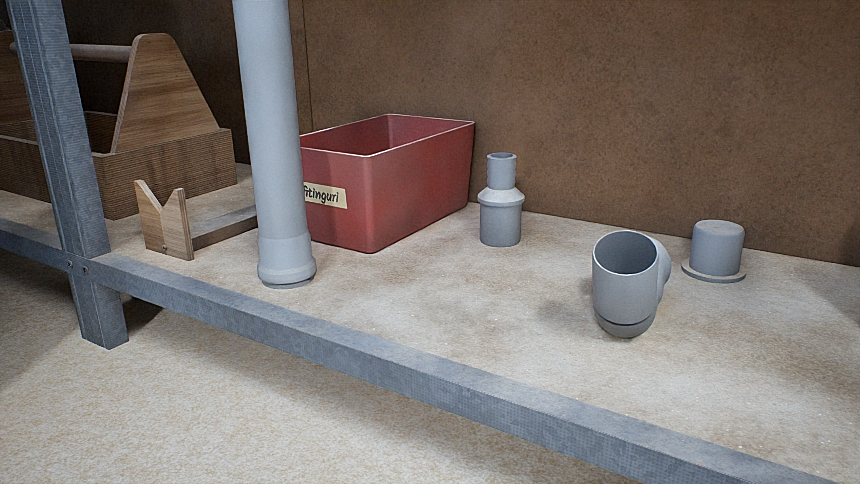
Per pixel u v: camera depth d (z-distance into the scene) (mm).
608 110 802
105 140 1225
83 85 1408
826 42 660
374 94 990
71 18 1358
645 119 781
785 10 671
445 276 702
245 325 634
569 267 719
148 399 706
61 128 712
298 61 1053
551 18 806
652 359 536
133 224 884
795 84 686
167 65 926
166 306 702
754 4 684
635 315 521
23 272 1046
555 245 783
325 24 1001
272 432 648
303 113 1081
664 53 747
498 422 494
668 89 757
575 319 604
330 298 655
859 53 648
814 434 442
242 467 600
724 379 506
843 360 529
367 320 609
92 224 760
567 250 767
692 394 488
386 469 594
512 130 882
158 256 771
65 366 773
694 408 472
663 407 473
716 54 718
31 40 691
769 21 682
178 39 1196
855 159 677
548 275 700
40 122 732
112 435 648
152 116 921
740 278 675
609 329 545
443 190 864
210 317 663
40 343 826
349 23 976
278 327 607
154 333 846
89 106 1420
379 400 697
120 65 1315
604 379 509
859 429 446
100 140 1234
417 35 918
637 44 760
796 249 733
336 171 742
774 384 499
